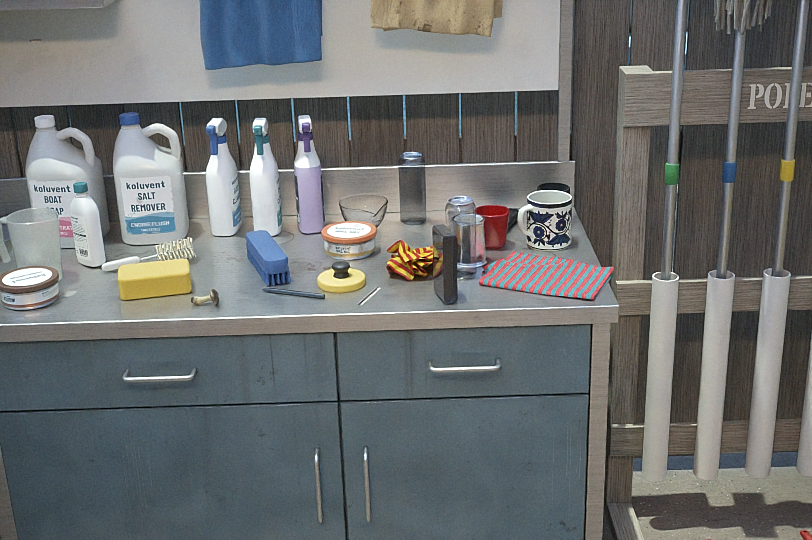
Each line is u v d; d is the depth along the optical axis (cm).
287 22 257.1
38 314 232.1
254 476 243.0
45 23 268.0
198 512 246.3
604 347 234.6
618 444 304.9
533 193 260.9
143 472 242.3
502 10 268.2
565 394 237.3
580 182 302.2
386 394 236.1
